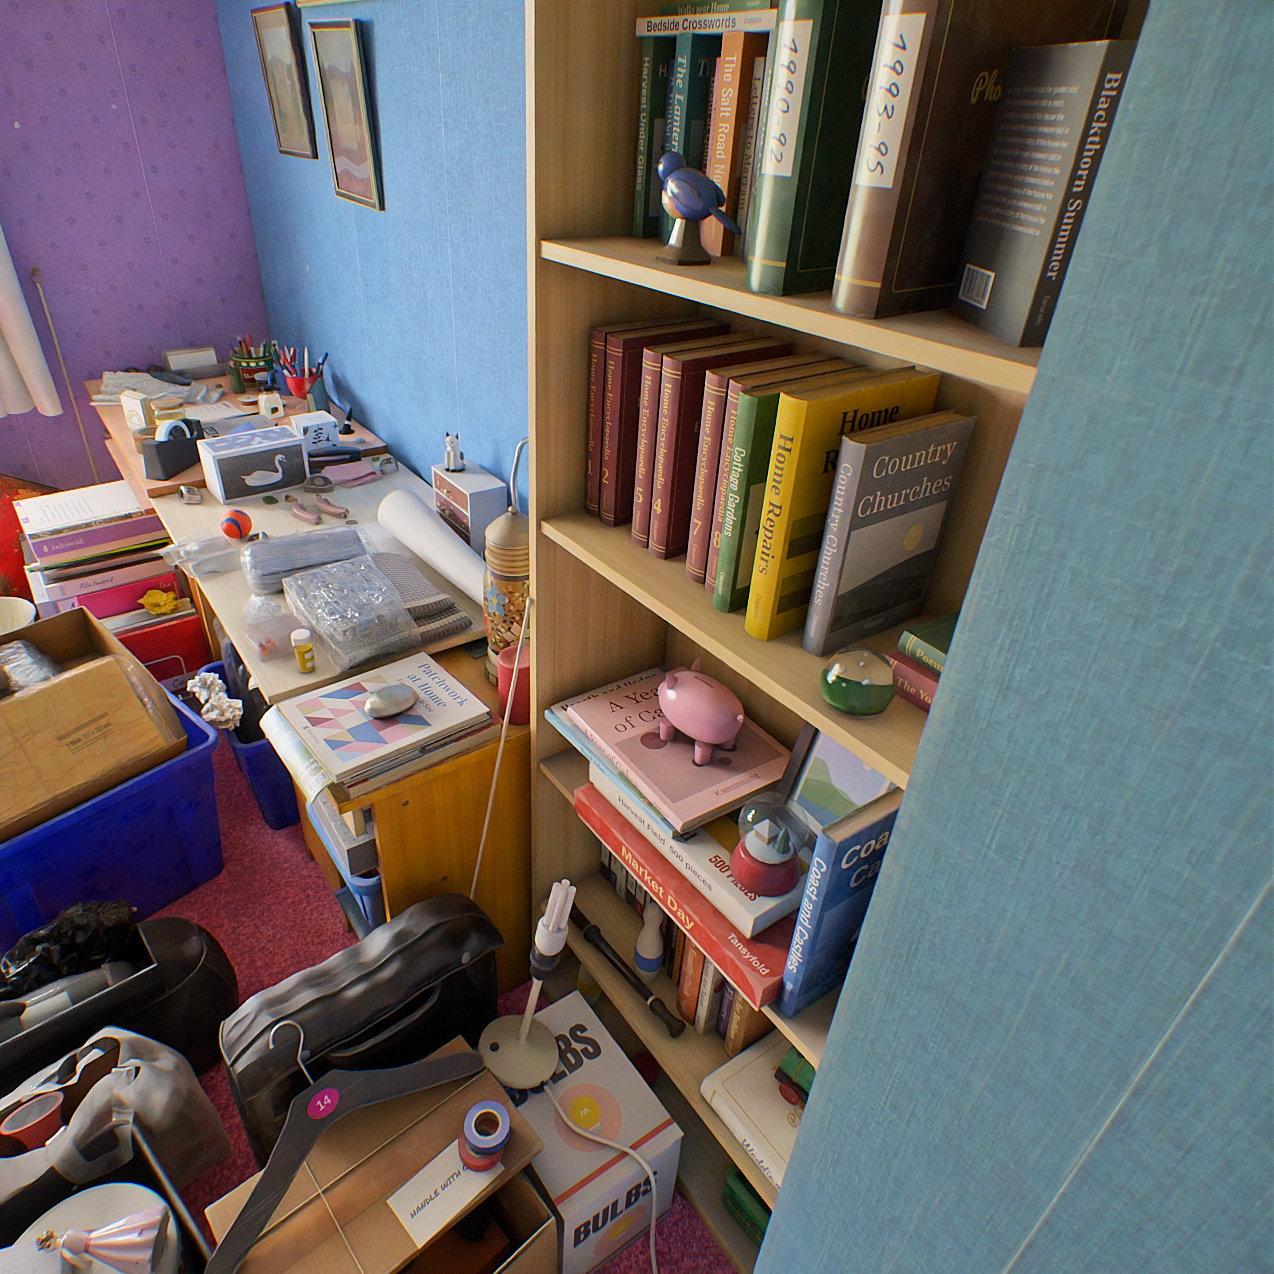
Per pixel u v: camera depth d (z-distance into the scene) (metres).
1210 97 0.238
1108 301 0.274
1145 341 0.268
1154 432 0.273
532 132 0.923
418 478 2.197
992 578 0.336
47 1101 1.231
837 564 0.837
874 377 0.860
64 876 1.679
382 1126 1.196
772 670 0.873
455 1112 1.214
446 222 1.728
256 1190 1.082
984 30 0.587
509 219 1.530
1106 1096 0.360
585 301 1.052
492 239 1.598
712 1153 1.426
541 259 0.993
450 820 1.416
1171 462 0.272
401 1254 1.065
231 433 2.216
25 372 2.585
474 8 1.436
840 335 0.670
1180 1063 0.327
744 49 0.811
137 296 2.768
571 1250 1.242
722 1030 1.357
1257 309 0.242
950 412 0.865
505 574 1.376
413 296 1.957
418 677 1.436
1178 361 0.262
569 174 0.964
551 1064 1.340
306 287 2.568
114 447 2.484
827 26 0.632
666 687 1.205
